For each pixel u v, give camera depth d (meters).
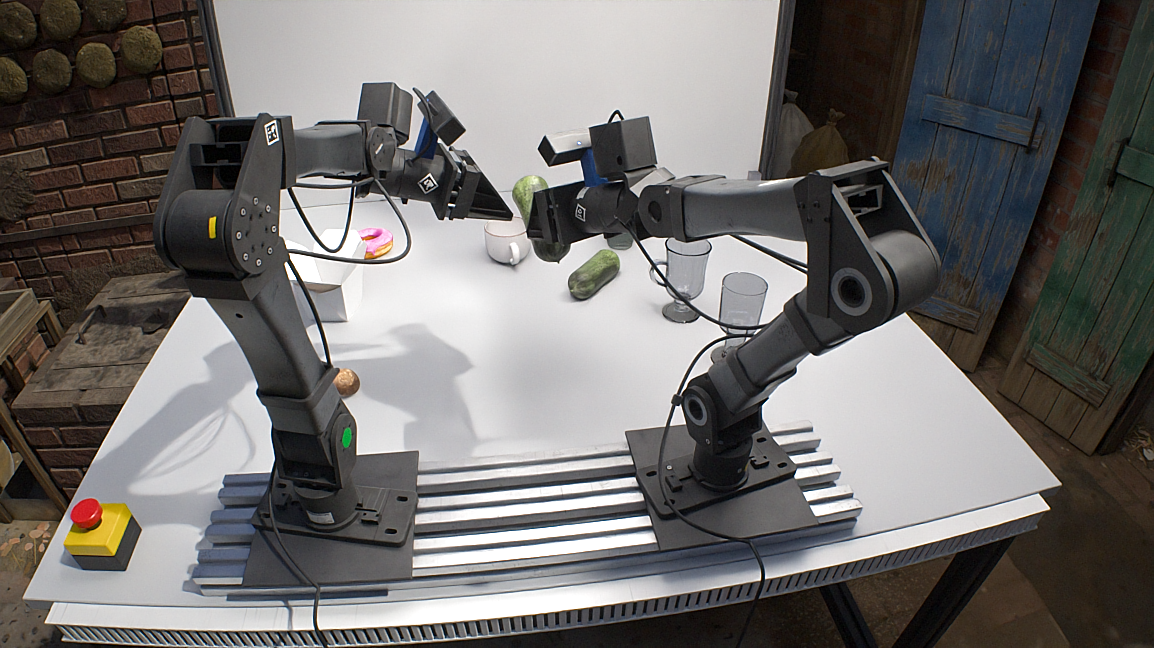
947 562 1.619
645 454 0.768
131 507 0.727
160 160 1.893
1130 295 1.659
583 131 0.745
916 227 0.451
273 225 0.473
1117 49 1.675
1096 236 1.725
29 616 1.393
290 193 0.505
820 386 0.942
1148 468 1.829
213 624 0.602
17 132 1.730
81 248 2.011
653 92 1.504
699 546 0.654
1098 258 1.736
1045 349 1.971
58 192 1.877
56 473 1.571
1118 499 1.731
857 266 0.431
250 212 0.440
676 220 0.612
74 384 1.506
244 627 0.604
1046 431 2.036
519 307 1.136
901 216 0.460
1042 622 1.406
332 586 0.638
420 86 1.418
